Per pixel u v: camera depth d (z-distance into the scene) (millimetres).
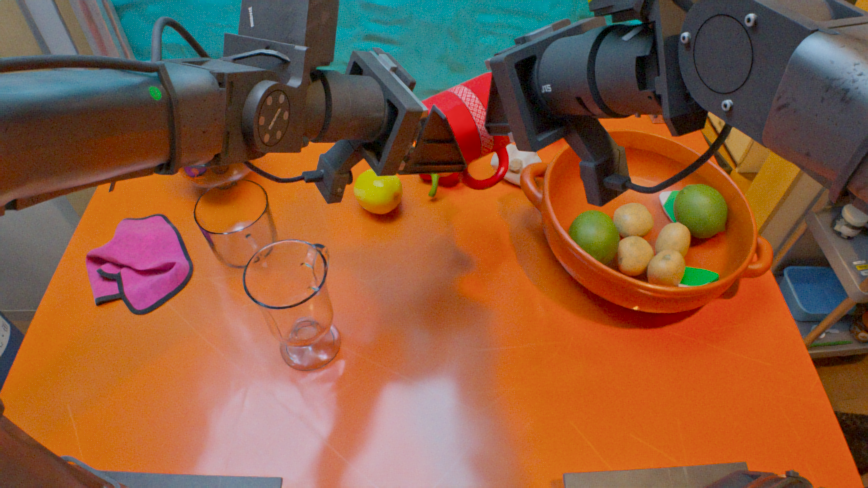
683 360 591
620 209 675
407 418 547
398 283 654
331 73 425
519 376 579
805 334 1408
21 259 1331
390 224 713
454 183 764
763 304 640
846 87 177
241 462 514
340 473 510
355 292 644
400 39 783
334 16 389
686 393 566
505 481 508
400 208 732
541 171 677
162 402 550
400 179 768
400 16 754
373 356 591
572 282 658
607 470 515
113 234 696
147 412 543
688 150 680
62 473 255
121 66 221
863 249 1232
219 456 517
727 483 357
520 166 731
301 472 510
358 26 772
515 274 665
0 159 181
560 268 672
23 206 204
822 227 1246
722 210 629
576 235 616
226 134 314
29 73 218
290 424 540
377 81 453
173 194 744
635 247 624
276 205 733
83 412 539
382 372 579
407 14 752
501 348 600
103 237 693
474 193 752
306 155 798
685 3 259
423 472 513
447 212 728
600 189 391
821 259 1526
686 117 300
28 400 544
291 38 367
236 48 365
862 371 1495
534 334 612
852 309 1378
